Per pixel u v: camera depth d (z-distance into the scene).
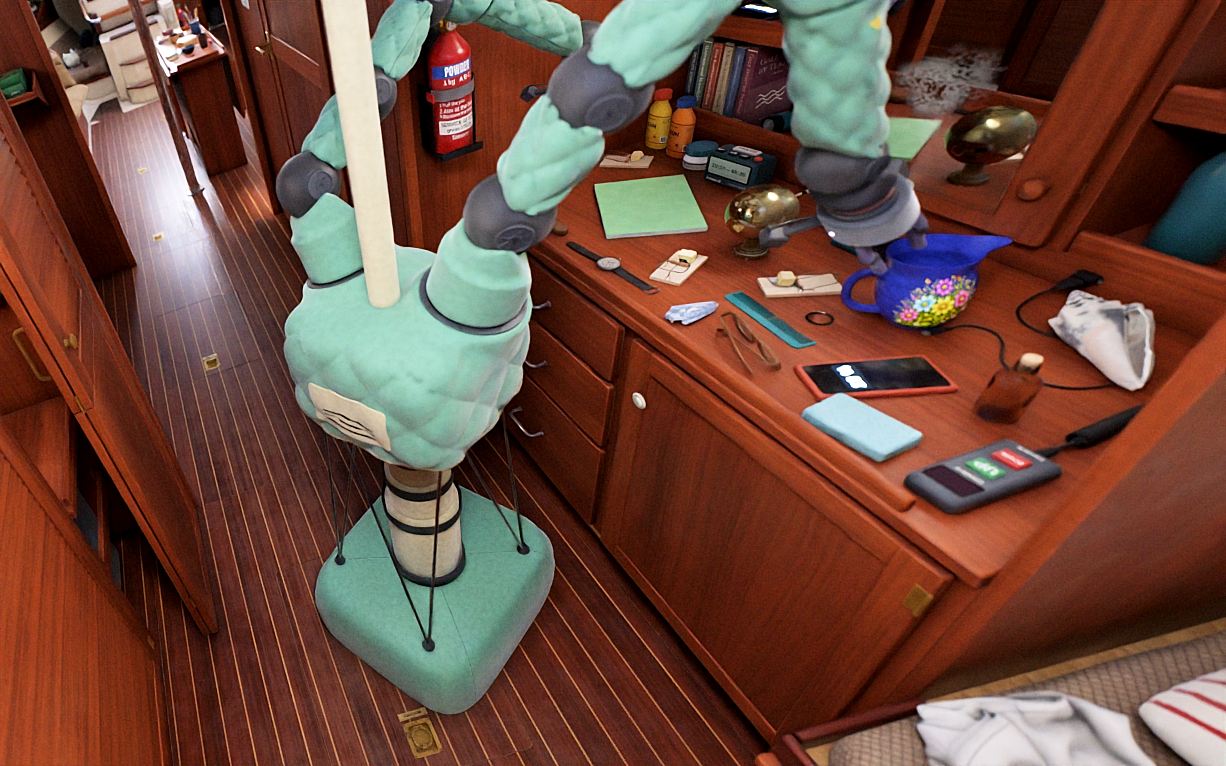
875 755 0.758
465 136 1.392
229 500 2.119
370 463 2.056
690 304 1.075
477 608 1.428
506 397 1.081
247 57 3.095
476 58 1.392
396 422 1.015
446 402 0.965
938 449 0.805
